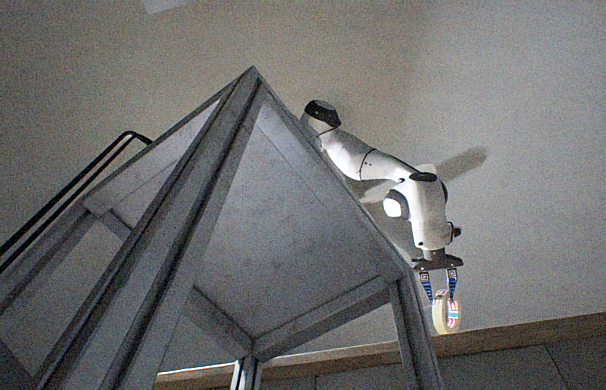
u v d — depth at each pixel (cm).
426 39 222.3
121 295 22.0
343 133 134.1
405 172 123.7
